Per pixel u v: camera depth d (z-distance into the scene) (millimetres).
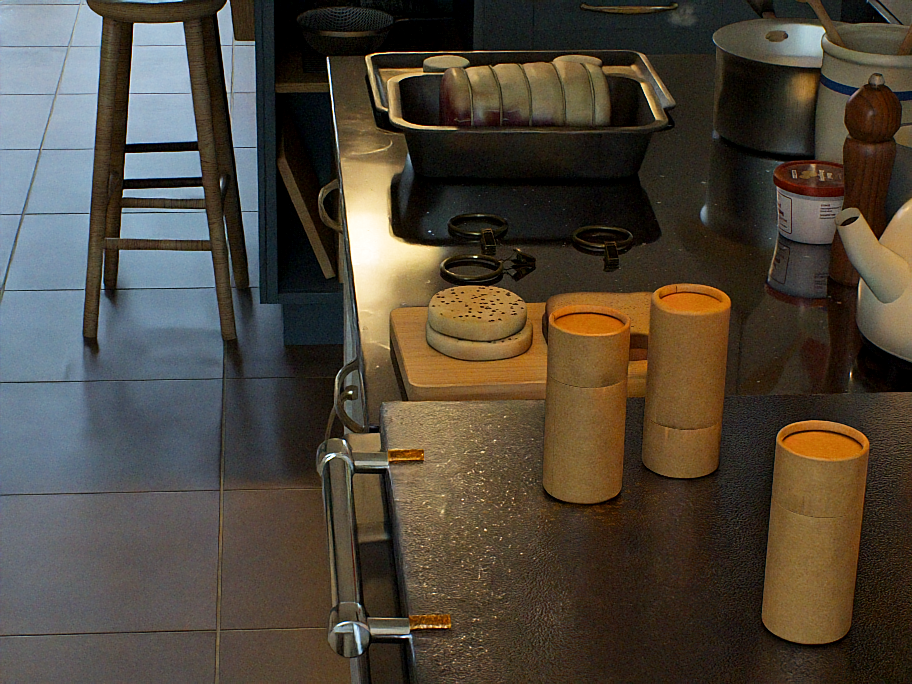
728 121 2467
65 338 4231
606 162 2337
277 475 3715
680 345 1594
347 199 2283
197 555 3456
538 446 1682
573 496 1590
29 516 3564
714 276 2103
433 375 1831
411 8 4311
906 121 2255
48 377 4064
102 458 3762
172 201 4386
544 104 2341
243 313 4361
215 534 3520
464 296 1896
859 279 1935
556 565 1512
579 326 1570
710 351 1598
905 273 1857
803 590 1405
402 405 1745
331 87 2648
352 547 1519
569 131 2299
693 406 1612
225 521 3562
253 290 4473
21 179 5067
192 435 3851
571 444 1575
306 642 3223
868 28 2341
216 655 3189
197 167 5168
